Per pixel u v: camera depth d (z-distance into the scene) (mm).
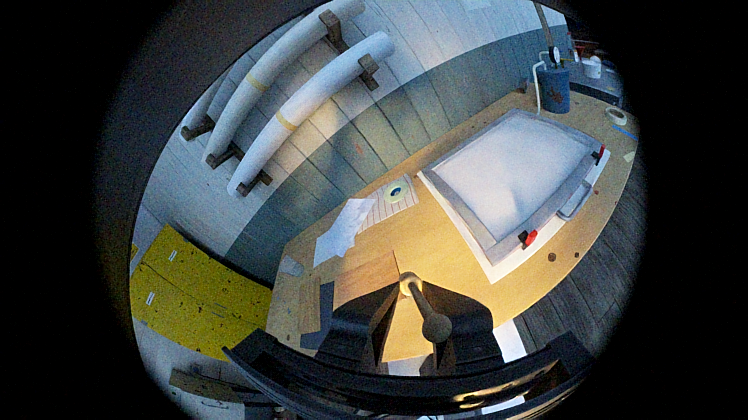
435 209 461
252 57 366
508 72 469
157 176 491
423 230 441
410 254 416
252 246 1040
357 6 246
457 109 623
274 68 336
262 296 1214
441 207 450
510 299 186
